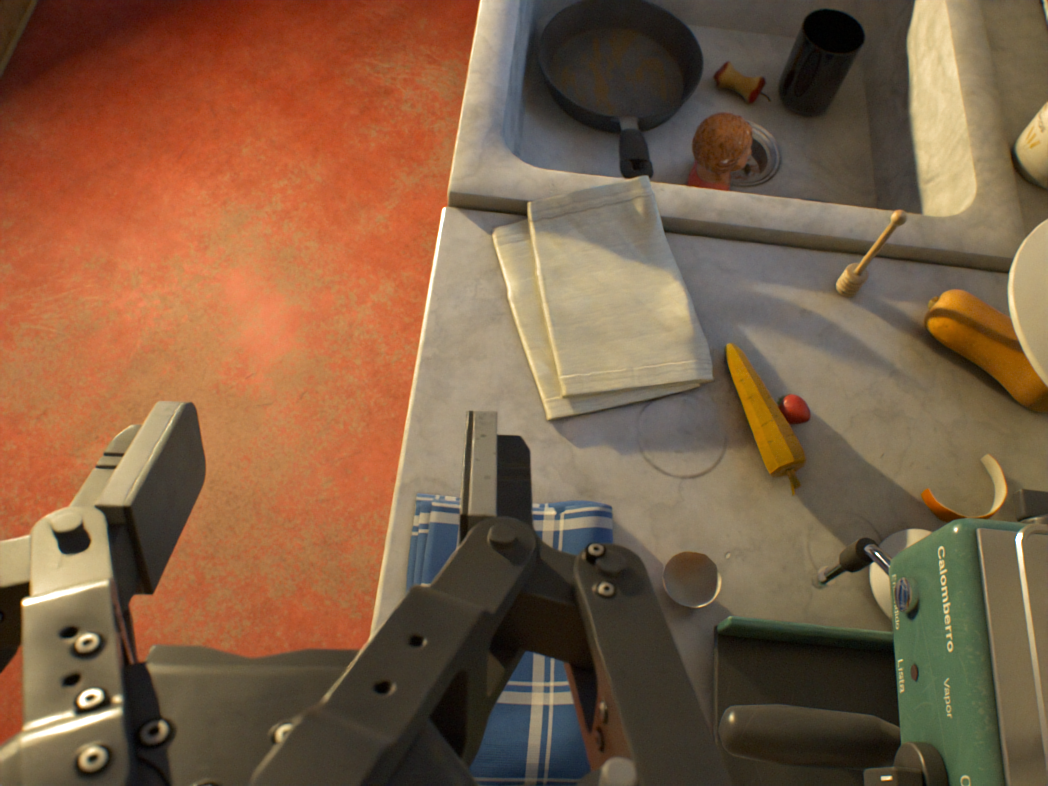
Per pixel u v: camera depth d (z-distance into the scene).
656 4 1.115
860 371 0.740
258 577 1.522
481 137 0.803
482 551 0.149
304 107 1.975
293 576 1.527
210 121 1.942
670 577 0.648
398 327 1.749
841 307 0.766
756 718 0.444
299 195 1.871
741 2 1.100
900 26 1.030
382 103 1.993
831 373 0.737
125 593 0.158
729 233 0.789
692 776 0.114
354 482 1.606
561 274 0.752
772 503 0.685
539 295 0.743
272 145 1.923
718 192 0.794
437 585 0.141
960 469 0.707
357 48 2.061
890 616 0.641
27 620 0.124
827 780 0.585
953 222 0.796
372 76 2.026
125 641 0.136
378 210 1.867
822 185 1.040
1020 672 0.339
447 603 0.132
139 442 0.171
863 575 0.664
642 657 0.131
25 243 1.779
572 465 0.688
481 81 0.832
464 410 0.702
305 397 1.672
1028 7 0.949
